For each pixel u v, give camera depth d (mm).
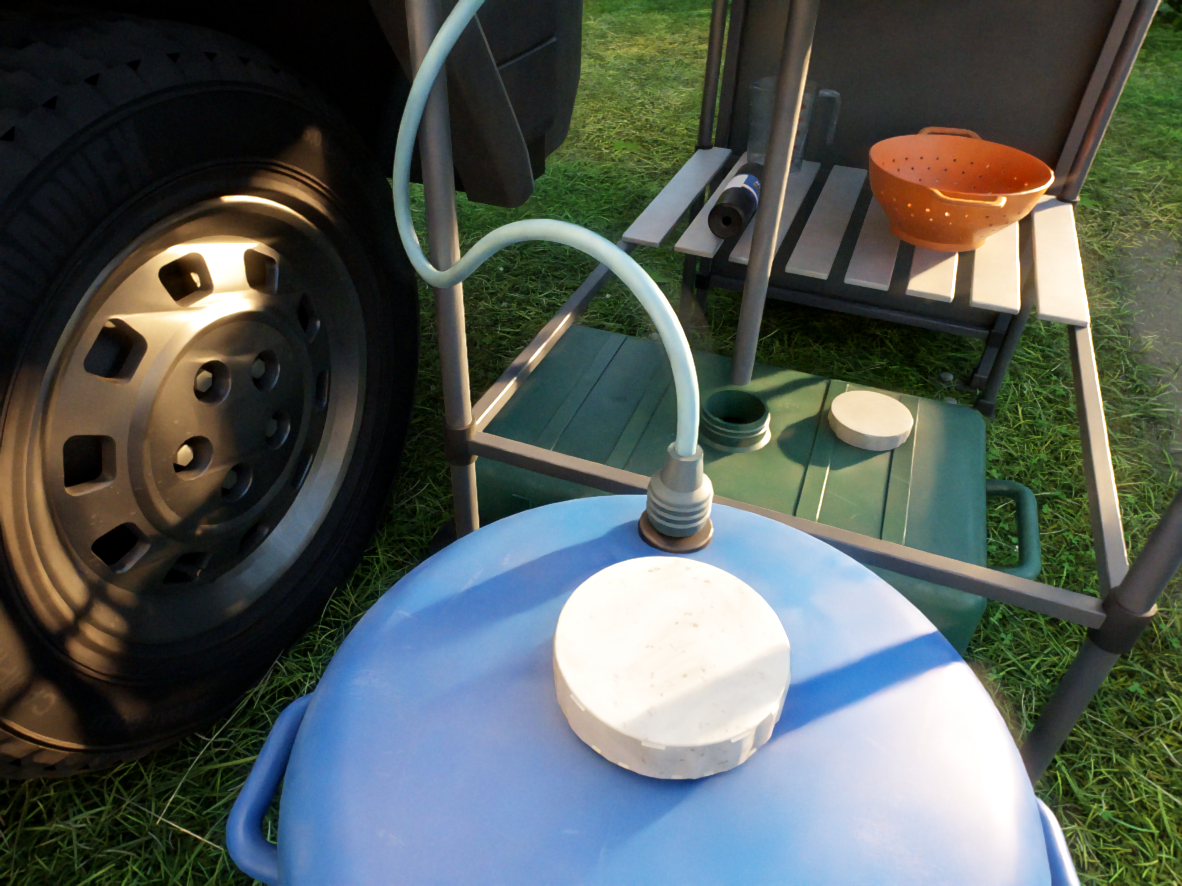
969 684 425
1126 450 1317
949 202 923
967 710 409
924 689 413
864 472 967
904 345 1571
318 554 966
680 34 3454
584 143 2420
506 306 1569
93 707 699
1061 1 1128
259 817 457
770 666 362
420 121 558
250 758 841
